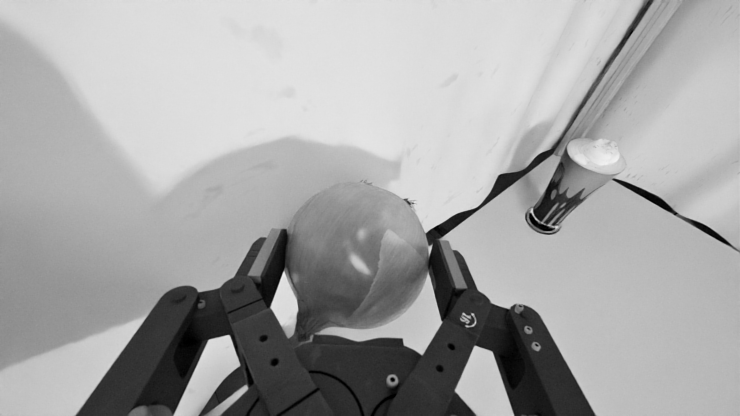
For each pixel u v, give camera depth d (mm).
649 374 400
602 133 621
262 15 142
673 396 384
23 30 100
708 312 456
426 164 350
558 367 95
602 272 495
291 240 148
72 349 197
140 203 162
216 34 139
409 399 75
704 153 521
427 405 74
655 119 537
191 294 105
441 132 329
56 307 177
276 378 78
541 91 476
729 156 496
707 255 522
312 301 144
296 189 240
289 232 153
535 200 594
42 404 193
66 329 189
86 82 119
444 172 419
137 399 75
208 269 228
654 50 505
